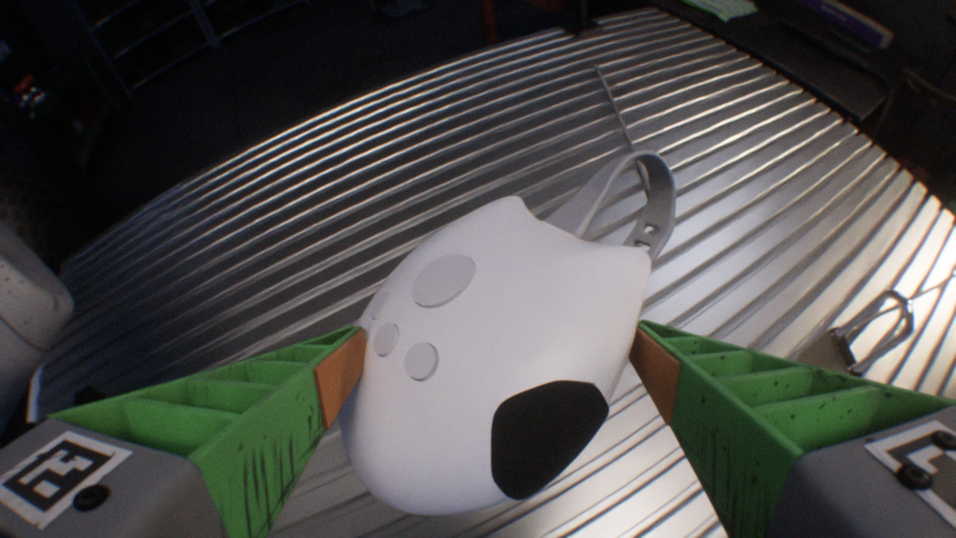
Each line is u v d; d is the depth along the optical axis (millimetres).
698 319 336
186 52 3229
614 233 401
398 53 2480
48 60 2582
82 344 407
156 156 2269
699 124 489
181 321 411
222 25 3517
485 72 614
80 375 372
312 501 284
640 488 267
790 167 430
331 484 292
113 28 2943
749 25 749
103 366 385
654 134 485
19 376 159
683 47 619
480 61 634
